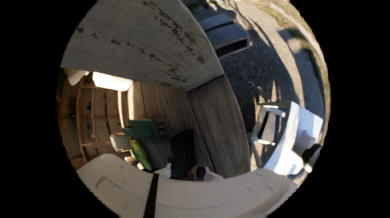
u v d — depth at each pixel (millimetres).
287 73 578
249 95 887
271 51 685
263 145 732
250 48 849
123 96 371
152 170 253
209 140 174
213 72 147
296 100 495
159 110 235
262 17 592
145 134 177
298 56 369
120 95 401
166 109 224
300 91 440
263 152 710
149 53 61
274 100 718
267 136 509
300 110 136
